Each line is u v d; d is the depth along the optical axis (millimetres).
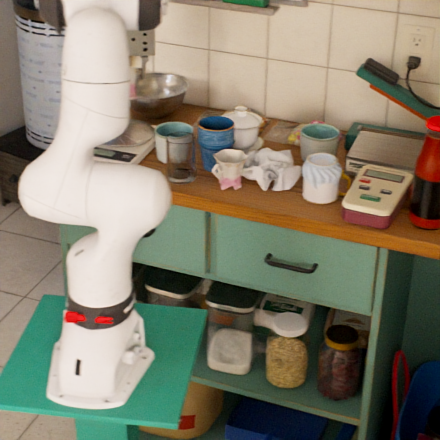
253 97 2313
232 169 1959
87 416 1608
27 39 3439
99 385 1624
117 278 1622
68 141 1516
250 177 2013
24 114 3676
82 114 1496
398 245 1841
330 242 1909
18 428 2654
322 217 1896
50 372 1688
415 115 2181
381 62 2153
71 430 2651
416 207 1845
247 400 2631
